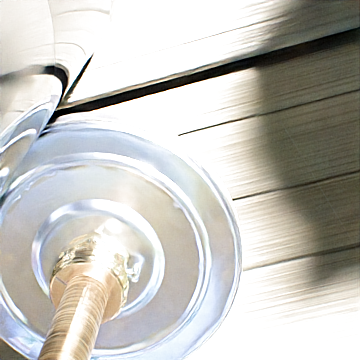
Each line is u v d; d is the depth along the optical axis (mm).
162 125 222
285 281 236
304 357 245
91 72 217
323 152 221
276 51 227
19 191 216
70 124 210
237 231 219
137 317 228
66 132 210
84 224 216
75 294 193
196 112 220
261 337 243
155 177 211
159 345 230
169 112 220
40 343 233
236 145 222
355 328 240
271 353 245
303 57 214
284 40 211
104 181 214
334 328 240
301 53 216
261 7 208
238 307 240
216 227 216
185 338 229
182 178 212
